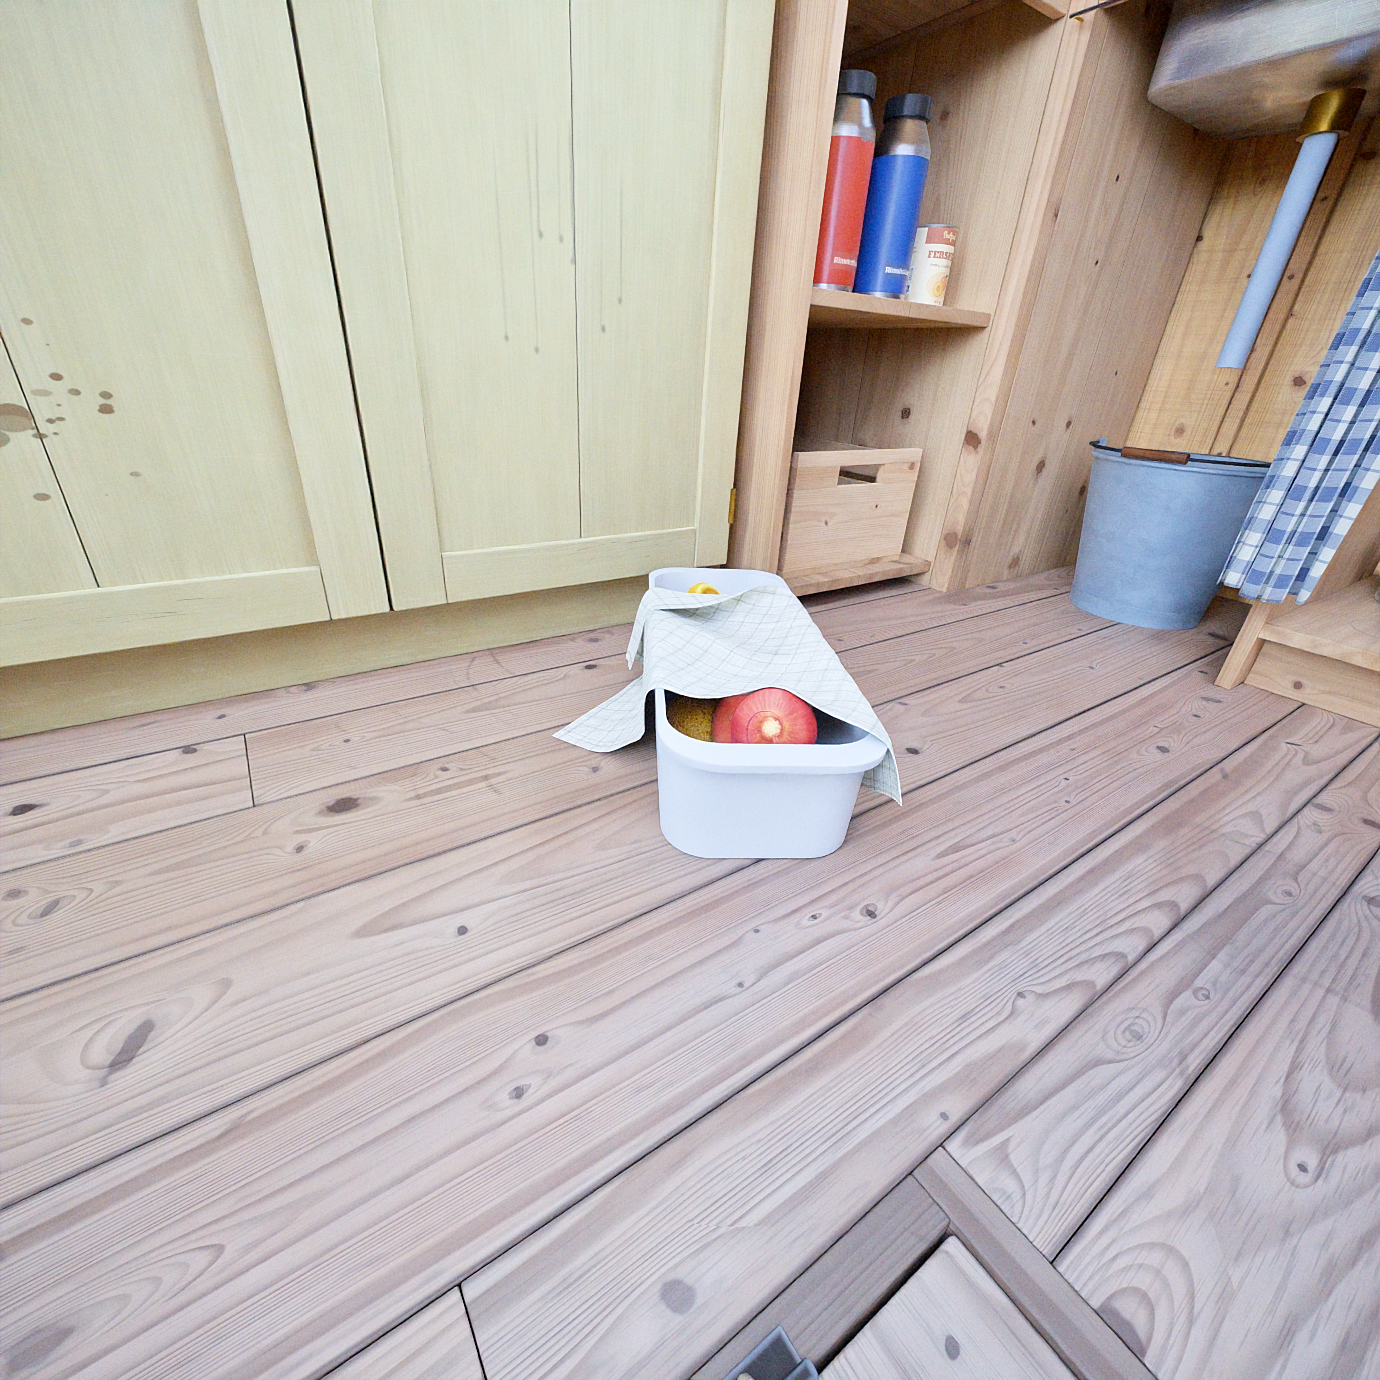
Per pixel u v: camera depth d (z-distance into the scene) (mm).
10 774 584
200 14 487
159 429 575
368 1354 261
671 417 850
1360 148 1023
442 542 753
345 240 586
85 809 547
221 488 617
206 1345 261
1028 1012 418
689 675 593
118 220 510
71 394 535
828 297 850
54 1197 302
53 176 483
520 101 621
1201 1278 297
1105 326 1145
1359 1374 270
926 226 978
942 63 1013
